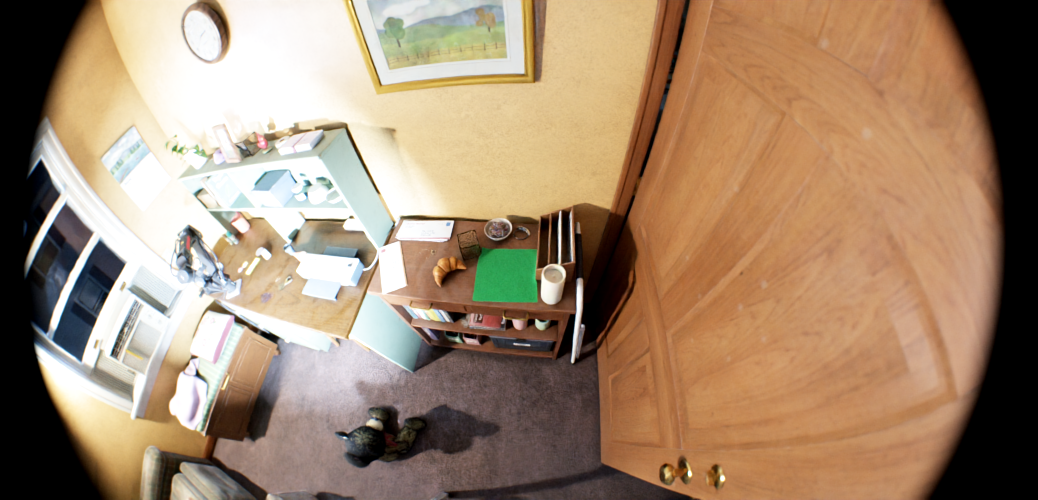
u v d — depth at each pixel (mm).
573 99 759
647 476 640
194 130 879
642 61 635
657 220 807
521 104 792
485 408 1392
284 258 1183
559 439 1264
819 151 235
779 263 319
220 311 1365
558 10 566
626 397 960
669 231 722
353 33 602
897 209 129
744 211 406
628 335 1036
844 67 165
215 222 1340
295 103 809
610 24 574
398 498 1062
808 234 264
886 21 83
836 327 204
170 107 746
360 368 1540
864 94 148
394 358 1315
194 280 755
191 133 892
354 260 1068
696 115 549
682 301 627
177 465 631
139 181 748
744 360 373
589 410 1350
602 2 533
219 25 499
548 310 926
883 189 145
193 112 793
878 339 141
